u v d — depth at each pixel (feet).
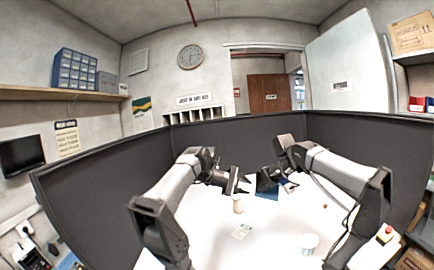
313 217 2.121
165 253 0.486
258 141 4.139
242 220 2.313
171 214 0.600
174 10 2.949
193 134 3.818
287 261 1.339
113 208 1.092
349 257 0.651
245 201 2.920
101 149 1.087
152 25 3.256
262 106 9.090
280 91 9.163
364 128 1.987
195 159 1.092
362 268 0.829
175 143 3.769
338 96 3.680
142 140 2.247
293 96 9.543
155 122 4.373
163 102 4.327
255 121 4.033
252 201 2.900
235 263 1.379
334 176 0.847
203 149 1.249
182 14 3.313
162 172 2.885
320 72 4.270
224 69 4.544
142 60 3.768
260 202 2.836
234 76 8.961
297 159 1.244
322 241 1.543
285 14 4.154
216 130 3.904
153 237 0.526
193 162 1.059
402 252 1.372
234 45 4.448
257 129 4.078
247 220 2.305
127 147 1.746
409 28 0.944
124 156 1.633
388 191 0.605
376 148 1.736
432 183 1.018
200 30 4.108
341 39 2.880
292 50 4.975
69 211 0.381
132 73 3.762
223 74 4.568
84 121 2.055
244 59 8.875
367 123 1.903
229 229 2.086
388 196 0.600
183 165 0.985
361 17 1.913
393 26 1.279
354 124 2.234
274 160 4.313
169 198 0.677
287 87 9.212
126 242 1.046
